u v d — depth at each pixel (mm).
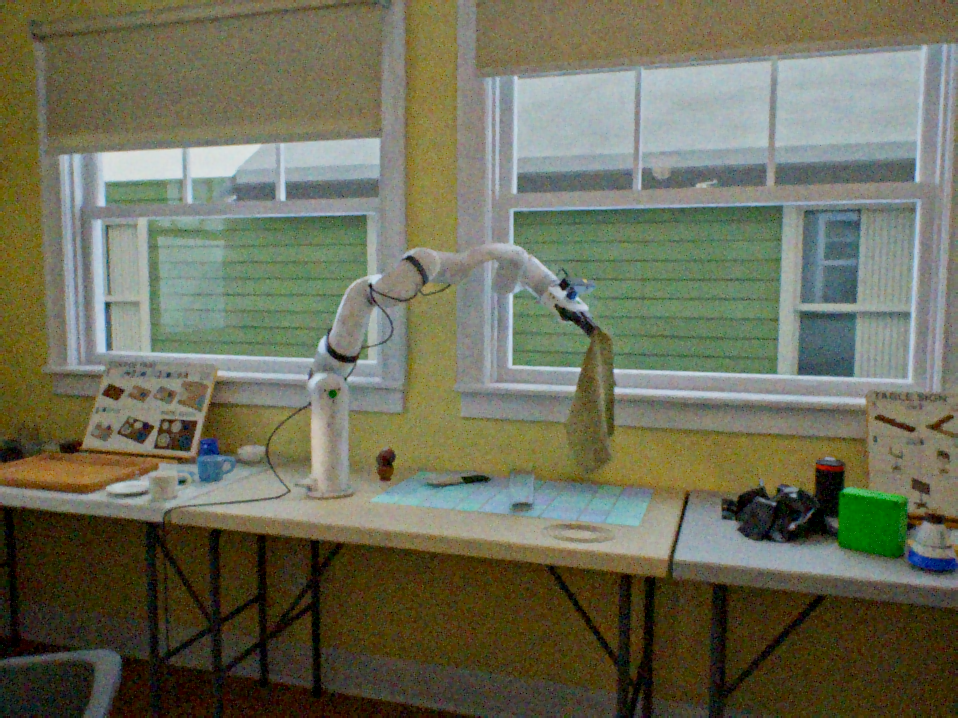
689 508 2060
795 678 2227
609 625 2371
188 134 2612
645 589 2268
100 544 2905
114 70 2679
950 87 2014
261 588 2639
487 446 2438
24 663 918
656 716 2337
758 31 2084
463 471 2332
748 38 2092
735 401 2171
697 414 2232
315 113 2473
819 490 1992
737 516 1938
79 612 2950
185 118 2610
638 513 2009
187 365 2664
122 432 2644
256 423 2671
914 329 2127
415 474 2406
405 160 2427
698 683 2307
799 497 1888
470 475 2299
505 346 2458
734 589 2256
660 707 2334
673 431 2270
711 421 2223
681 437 2265
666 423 2259
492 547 1802
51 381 2911
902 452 1992
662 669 2335
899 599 1561
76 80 2726
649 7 2159
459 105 2355
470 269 2207
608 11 2191
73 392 2867
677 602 2306
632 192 2309
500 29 2282
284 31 2487
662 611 2321
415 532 1859
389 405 2506
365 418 2551
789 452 2183
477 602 2489
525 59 2268
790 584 1619
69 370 2826
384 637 2595
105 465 2477
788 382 2226
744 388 2262
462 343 2412
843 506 1749
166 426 2605
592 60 2206
